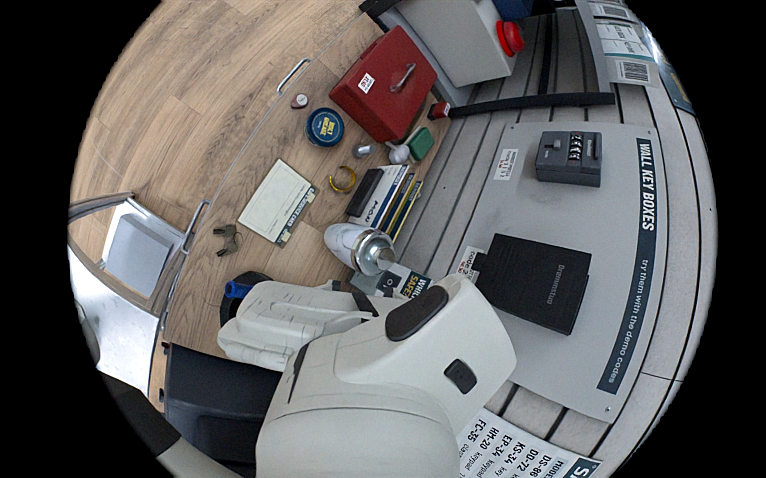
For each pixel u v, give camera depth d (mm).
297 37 1048
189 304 345
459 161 657
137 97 557
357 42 469
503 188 495
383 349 82
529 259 307
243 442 254
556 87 520
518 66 667
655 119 274
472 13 397
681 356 123
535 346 317
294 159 447
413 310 98
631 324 221
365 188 531
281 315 146
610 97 347
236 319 146
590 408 207
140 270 613
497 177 519
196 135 861
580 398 227
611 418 171
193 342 352
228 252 387
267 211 428
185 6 501
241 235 388
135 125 604
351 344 90
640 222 263
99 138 427
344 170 529
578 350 267
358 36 466
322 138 443
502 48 473
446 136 751
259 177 408
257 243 428
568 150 359
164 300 352
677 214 213
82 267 147
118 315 221
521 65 659
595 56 290
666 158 247
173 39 573
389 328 91
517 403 302
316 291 194
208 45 740
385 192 498
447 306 86
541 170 406
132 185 669
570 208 372
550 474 184
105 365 158
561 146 371
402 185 519
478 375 90
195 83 774
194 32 646
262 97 1036
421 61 501
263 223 427
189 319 346
